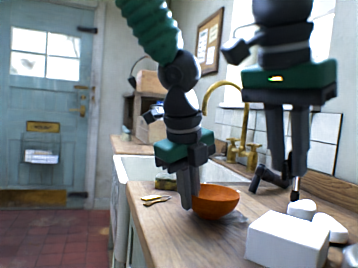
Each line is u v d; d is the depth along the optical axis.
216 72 1.645
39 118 2.680
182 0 2.460
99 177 2.901
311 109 0.854
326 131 0.821
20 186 2.703
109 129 2.873
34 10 2.564
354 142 0.739
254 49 1.536
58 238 2.250
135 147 1.467
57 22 2.628
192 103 0.463
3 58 2.538
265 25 0.327
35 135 2.572
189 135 0.475
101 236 2.348
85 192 2.855
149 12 0.410
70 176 2.833
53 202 2.803
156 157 0.502
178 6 2.581
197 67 0.445
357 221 0.645
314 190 0.837
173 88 0.440
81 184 2.861
